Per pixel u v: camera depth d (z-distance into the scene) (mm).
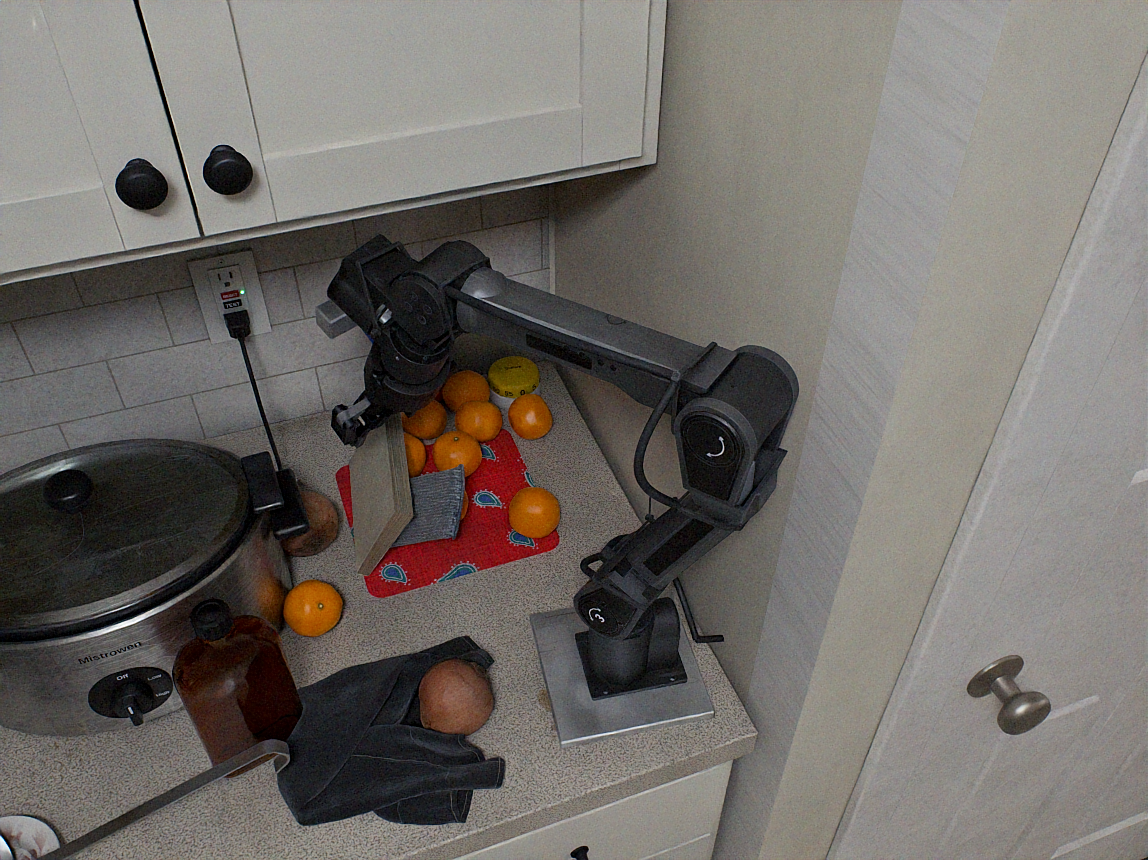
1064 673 1109
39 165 722
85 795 968
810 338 757
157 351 1206
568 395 1381
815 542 828
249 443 1310
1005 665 1021
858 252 670
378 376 957
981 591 869
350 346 1300
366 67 759
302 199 801
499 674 1067
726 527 805
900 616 882
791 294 768
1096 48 536
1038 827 1470
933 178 581
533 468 1282
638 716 1019
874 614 863
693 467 759
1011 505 790
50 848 913
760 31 719
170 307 1175
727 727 1025
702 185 867
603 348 747
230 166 730
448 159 823
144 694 955
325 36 734
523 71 805
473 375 1319
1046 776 1339
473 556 1178
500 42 783
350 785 963
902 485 746
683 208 914
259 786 976
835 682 922
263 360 1267
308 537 1132
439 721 973
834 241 694
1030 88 538
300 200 801
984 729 1134
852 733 1011
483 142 824
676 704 1029
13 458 1232
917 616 894
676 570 882
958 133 553
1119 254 631
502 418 1347
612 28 799
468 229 1248
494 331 825
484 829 949
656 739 1015
